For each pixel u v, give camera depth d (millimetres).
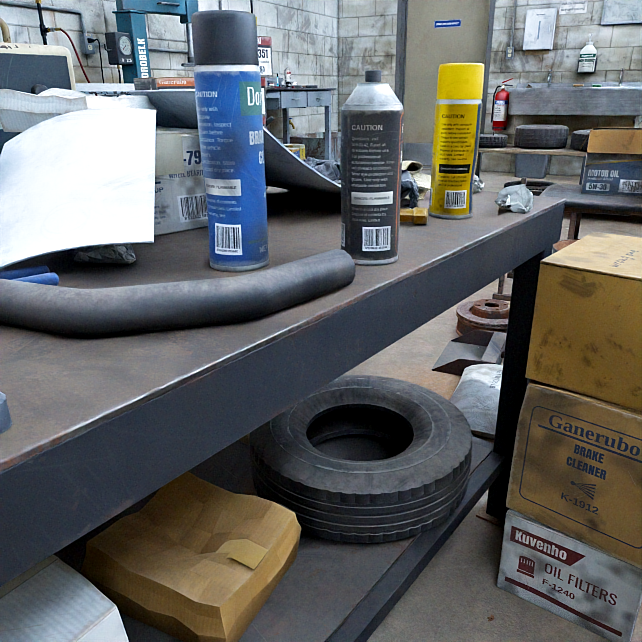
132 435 376
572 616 1010
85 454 351
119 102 804
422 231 800
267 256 649
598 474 903
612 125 5861
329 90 5559
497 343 1970
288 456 987
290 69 5984
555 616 1027
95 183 646
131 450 378
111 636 583
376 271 625
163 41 4350
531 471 984
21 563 332
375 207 625
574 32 5740
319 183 858
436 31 6435
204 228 830
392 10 6422
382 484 921
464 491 1035
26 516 328
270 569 836
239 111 571
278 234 791
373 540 942
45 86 966
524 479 997
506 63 6098
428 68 6602
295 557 928
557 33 5806
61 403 366
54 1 3509
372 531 935
